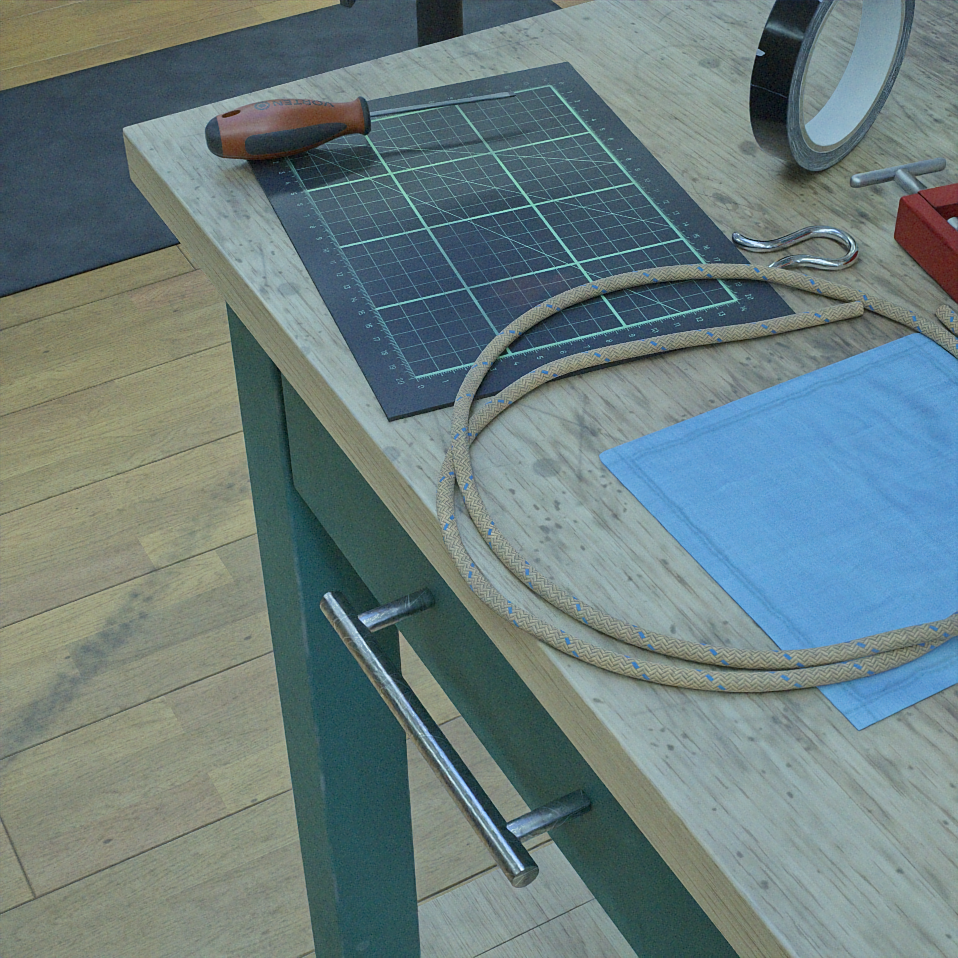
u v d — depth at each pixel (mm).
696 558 597
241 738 1717
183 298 2300
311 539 933
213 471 2029
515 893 1308
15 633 1833
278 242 755
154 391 2147
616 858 657
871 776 524
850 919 486
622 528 611
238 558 1915
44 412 2119
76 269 2349
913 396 664
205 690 1766
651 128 825
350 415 667
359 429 662
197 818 1642
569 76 861
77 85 2750
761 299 712
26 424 2102
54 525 1962
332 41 2849
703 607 580
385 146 812
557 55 883
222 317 2265
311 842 1144
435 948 1272
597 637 571
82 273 2350
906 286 721
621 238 749
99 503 1989
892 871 498
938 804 516
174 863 1603
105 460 2048
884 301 702
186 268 2354
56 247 2392
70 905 1569
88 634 1830
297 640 991
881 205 770
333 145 814
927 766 527
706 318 703
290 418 851
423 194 779
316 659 991
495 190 780
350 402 668
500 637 600
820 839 507
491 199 775
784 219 762
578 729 564
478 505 611
